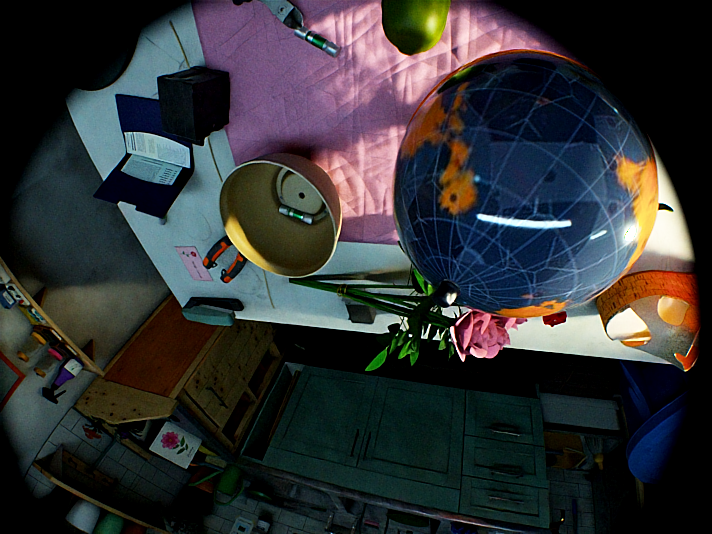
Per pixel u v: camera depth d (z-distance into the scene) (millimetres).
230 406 1774
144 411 1366
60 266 1349
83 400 1468
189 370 1505
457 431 1773
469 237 179
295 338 2288
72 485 1410
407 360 2093
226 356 1701
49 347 1331
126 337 1751
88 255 1481
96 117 446
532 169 147
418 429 1829
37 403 1278
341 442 1848
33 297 1231
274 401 2223
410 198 205
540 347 542
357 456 1766
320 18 294
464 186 169
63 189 1302
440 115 177
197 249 613
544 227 156
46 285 1293
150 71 375
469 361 1925
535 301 193
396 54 304
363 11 280
